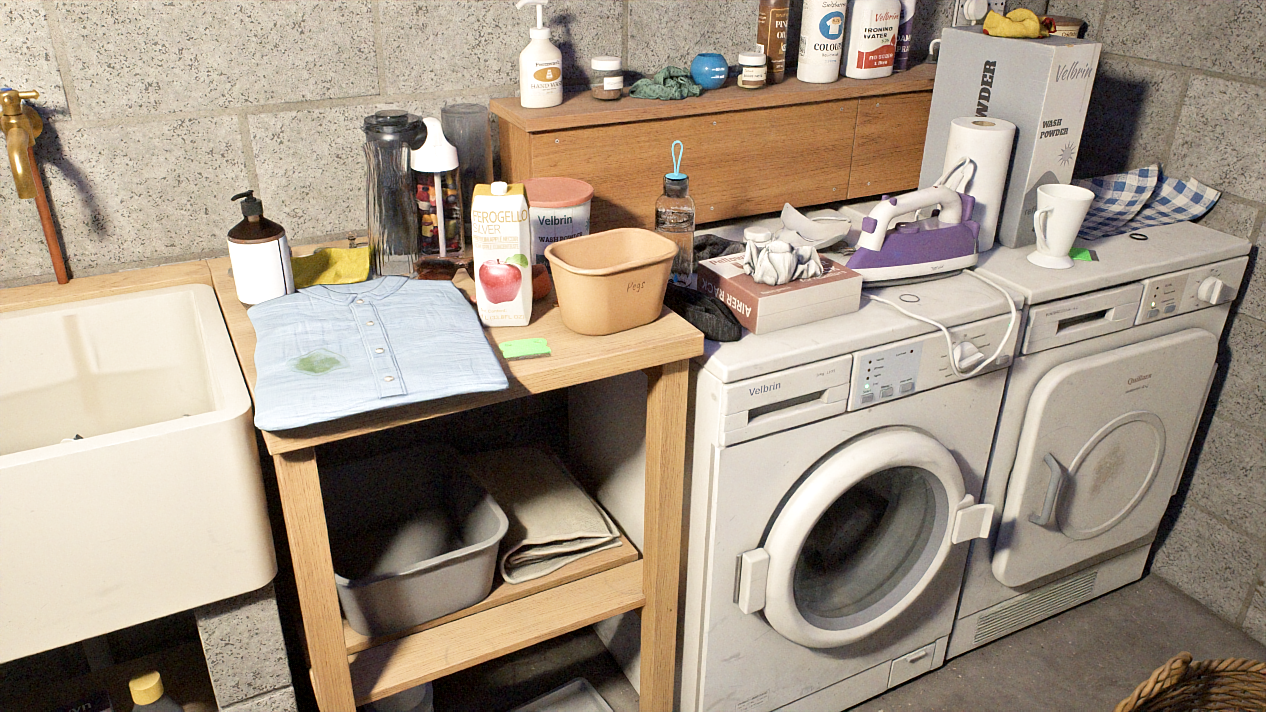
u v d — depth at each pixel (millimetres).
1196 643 2041
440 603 1483
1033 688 1920
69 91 1359
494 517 1535
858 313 1491
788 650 1665
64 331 1386
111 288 1423
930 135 1872
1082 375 1692
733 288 1438
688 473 1481
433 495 1738
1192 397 1894
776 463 1452
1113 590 2190
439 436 1888
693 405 1422
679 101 1656
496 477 1737
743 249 1713
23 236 1404
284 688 1348
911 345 1479
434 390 1114
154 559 1138
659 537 1469
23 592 1079
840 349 1411
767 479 1457
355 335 1226
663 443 1393
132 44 1371
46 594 1093
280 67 1476
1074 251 1751
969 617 1931
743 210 1817
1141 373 1776
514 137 1620
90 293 1410
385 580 1384
